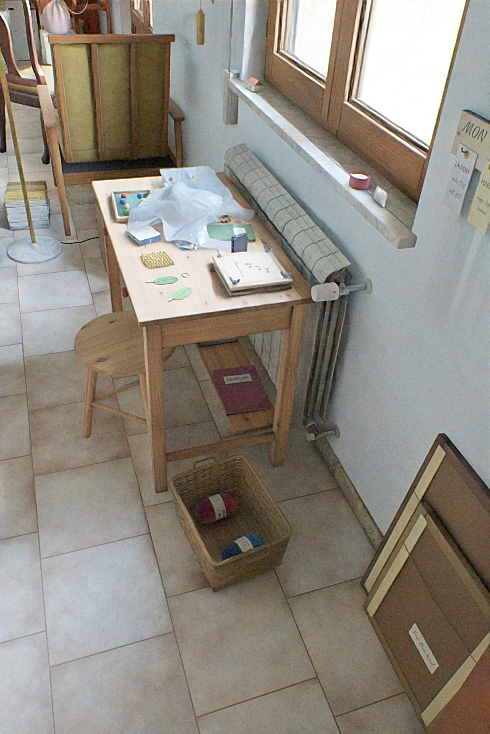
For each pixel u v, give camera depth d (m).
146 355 1.638
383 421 1.717
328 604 1.736
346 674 1.587
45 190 3.378
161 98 3.139
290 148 2.029
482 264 1.216
